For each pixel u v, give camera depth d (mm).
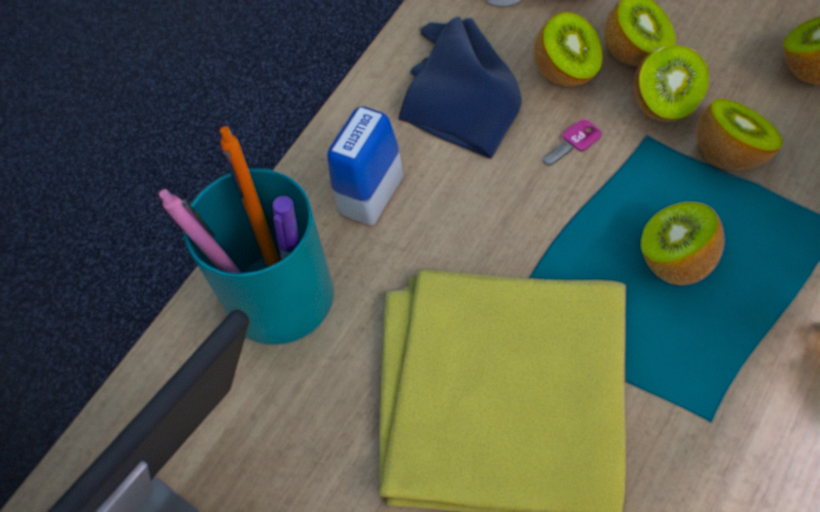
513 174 762
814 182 733
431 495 624
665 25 788
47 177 1739
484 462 637
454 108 780
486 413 653
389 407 665
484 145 765
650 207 734
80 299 1607
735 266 704
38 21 1932
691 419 651
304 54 1833
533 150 772
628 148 764
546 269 716
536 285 696
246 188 654
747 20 817
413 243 738
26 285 1630
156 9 1923
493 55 814
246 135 1749
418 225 746
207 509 650
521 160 768
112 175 1729
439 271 710
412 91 797
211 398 572
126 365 709
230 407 685
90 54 1878
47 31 1917
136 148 1755
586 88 798
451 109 781
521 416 650
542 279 698
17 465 1472
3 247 1672
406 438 649
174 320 724
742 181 738
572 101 792
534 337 677
